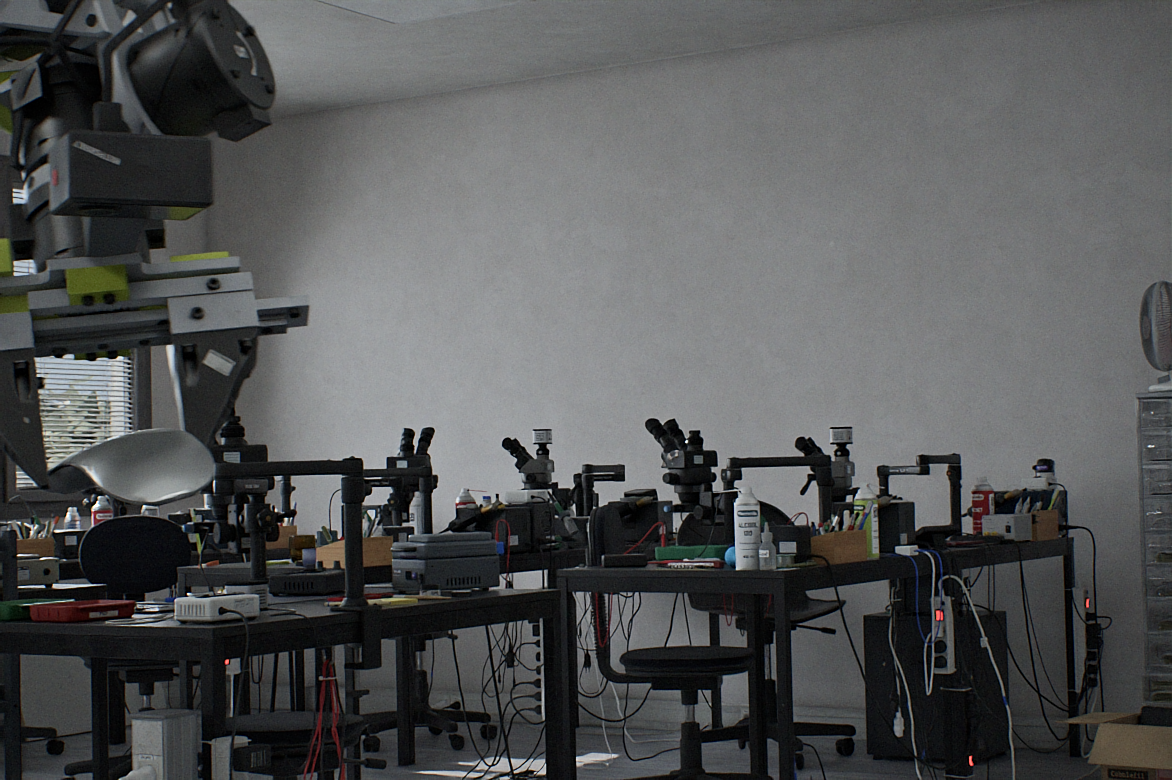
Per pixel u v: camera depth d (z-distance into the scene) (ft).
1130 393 22.522
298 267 28.975
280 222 29.173
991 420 23.379
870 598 24.137
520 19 23.483
